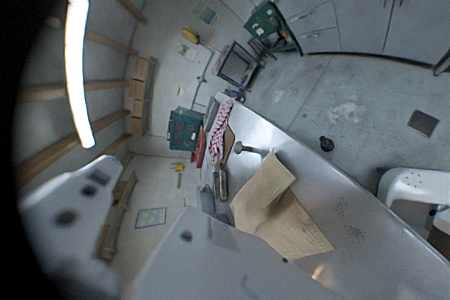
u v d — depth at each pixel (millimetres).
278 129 171
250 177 207
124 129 969
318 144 918
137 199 855
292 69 1277
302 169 130
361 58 637
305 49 963
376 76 560
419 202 235
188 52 1122
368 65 599
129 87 702
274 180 137
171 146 1488
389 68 473
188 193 1632
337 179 98
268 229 152
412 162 377
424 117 324
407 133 413
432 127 286
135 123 999
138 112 974
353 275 55
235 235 50
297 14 540
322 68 944
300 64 1181
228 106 372
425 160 315
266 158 155
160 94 1216
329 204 98
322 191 107
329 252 82
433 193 155
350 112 731
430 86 271
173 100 1448
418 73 317
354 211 78
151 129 1387
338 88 814
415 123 372
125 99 801
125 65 569
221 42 1340
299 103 1128
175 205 1266
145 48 651
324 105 911
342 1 281
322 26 552
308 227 107
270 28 855
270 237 146
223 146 322
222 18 1031
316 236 97
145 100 996
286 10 530
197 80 1549
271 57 1708
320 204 105
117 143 786
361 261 57
